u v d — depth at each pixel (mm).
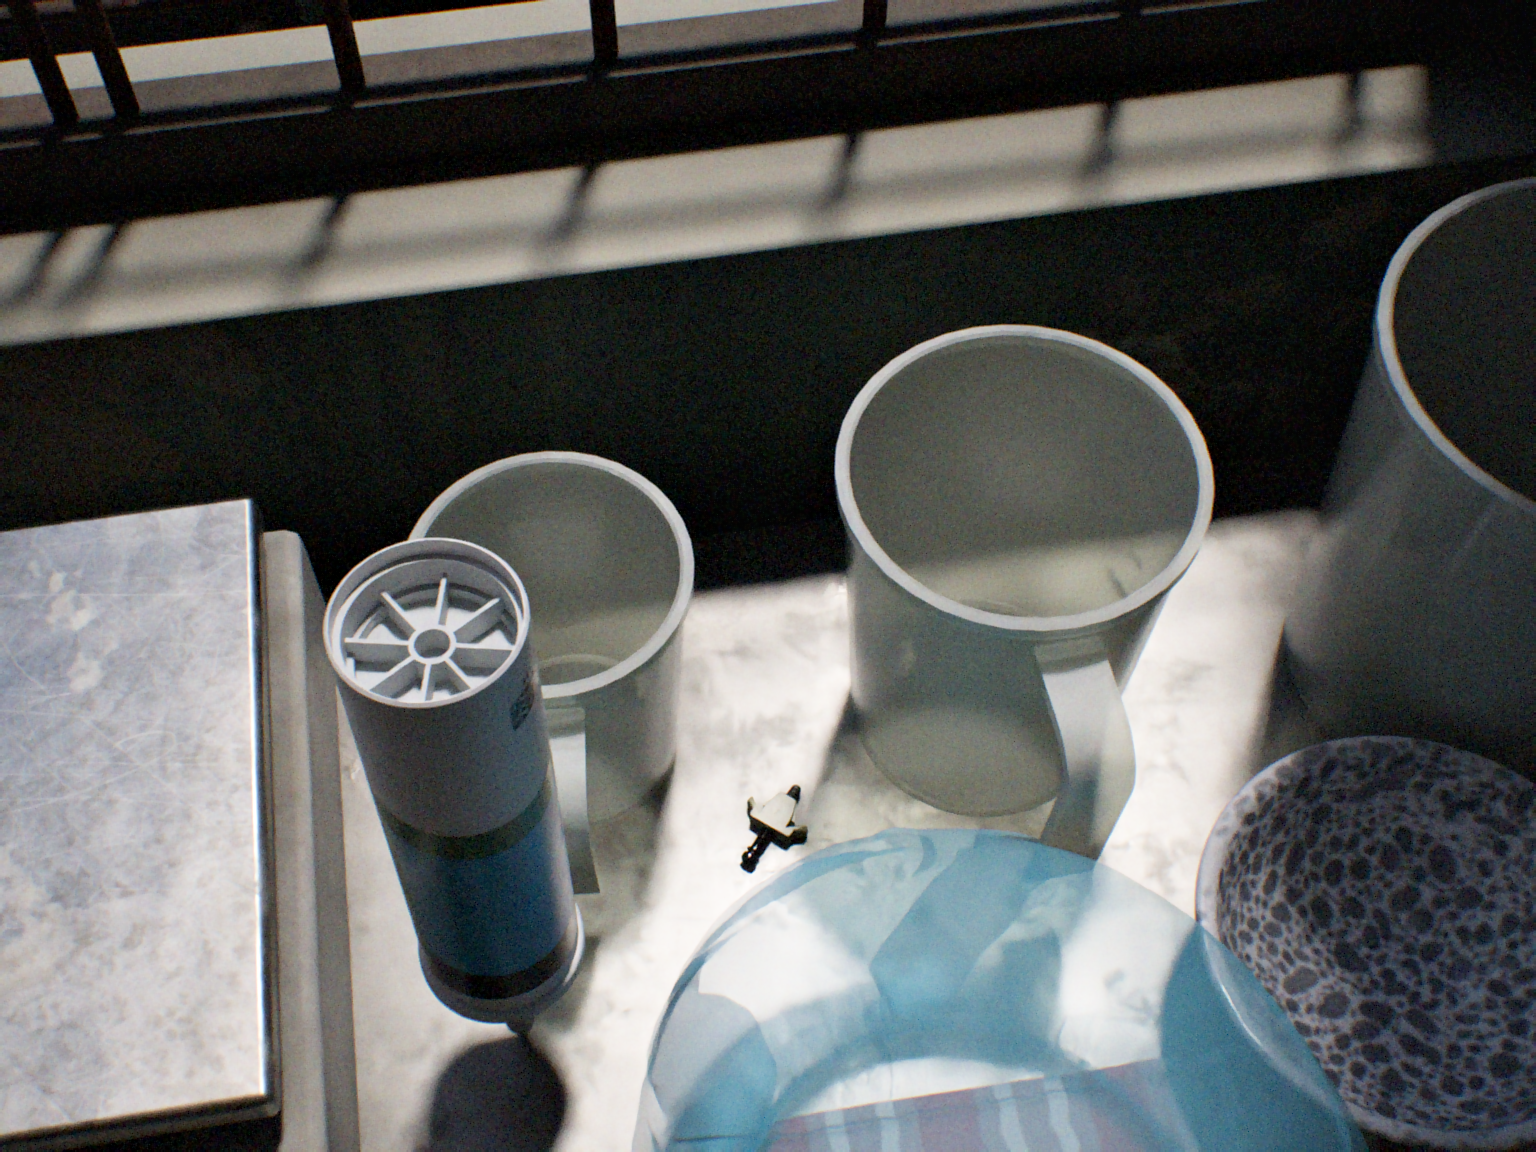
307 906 626
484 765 486
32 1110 561
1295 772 681
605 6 682
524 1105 674
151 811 614
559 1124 670
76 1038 573
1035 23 713
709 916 712
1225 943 672
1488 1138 601
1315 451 830
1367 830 705
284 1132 584
